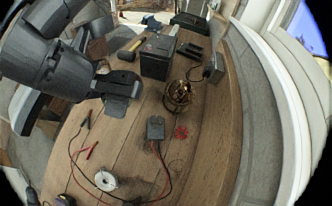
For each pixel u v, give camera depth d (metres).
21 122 0.388
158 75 0.475
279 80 0.093
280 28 0.159
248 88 0.235
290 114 0.060
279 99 0.087
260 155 0.115
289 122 0.058
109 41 2.183
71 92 0.083
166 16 3.652
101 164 0.288
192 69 0.580
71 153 0.280
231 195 0.115
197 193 0.184
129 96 0.097
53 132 0.952
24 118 0.435
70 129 0.332
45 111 1.066
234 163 0.157
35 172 0.493
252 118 0.186
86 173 0.255
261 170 0.092
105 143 0.334
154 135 0.329
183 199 0.219
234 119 0.215
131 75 0.116
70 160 0.263
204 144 0.308
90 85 0.103
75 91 0.086
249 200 0.070
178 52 0.632
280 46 0.173
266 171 0.080
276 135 0.096
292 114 0.057
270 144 0.102
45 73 0.051
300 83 0.095
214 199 0.120
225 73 0.330
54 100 0.979
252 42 0.180
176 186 0.275
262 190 0.061
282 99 0.081
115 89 0.101
